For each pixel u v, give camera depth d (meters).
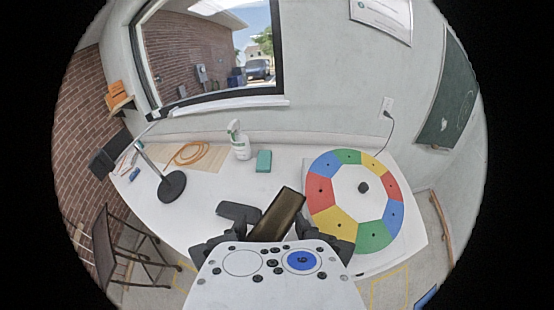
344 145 0.573
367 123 0.476
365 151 0.530
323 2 0.182
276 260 0.056
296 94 0.464
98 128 0.370
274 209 0.148
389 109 0.384
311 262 0.051
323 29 0.262
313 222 0.230
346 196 0.258
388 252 0.131
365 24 0.189
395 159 0.581
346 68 0.342
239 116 0.577
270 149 0.609
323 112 0.496
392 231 0.147
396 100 0.344
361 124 0.489
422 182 0.709
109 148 0.151
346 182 0.289
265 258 0.058
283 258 0.058
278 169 0.507
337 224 0.210
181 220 0.332
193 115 0.603
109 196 0.474
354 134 0.524
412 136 0.424
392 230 0.149
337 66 0.348
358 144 0.550
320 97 0.452
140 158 0.659
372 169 0.304
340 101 0.443
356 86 0.378
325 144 0.591
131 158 0.585
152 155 0.669
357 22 0.197
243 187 0.450
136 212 0.310
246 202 0.400
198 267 0.051
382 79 0.314
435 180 0.634
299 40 0.312
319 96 0.450
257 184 0.457
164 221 0.315
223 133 0.642
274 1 0.246
